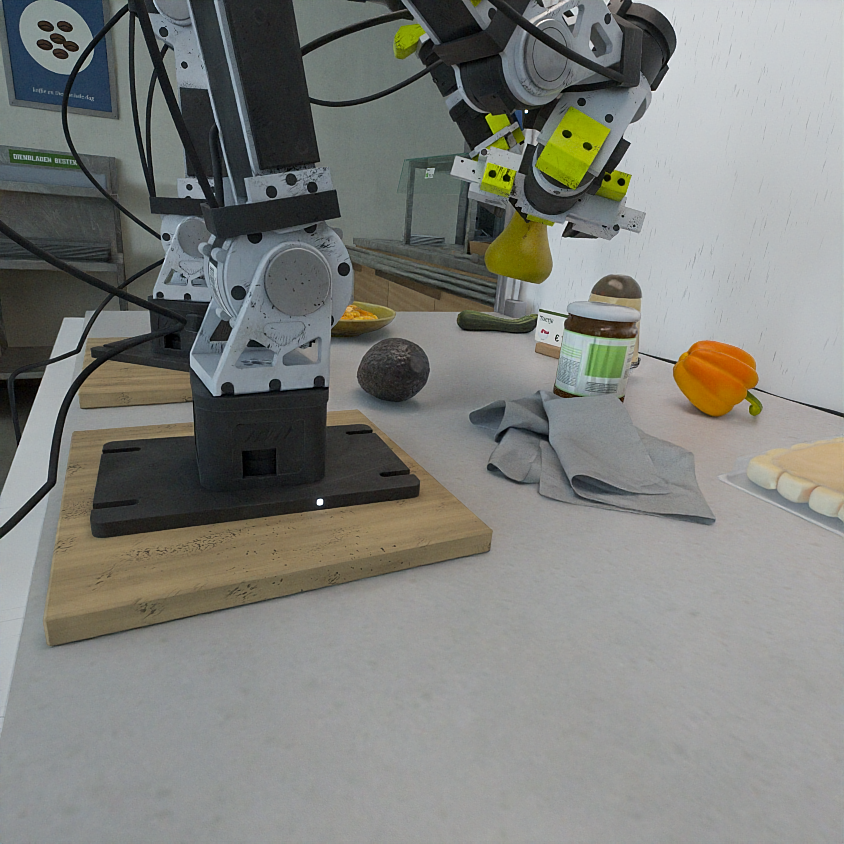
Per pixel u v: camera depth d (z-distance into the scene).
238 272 0.345
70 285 3.125
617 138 0.448
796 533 0.450
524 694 0.274
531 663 0.293
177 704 0.252
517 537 0.410
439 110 3.658
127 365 0.669
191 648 0.284
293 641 0.294
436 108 3.645
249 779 0.222
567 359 0.692
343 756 0.235
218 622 0.303
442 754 0.239
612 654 0.304
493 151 0.573
